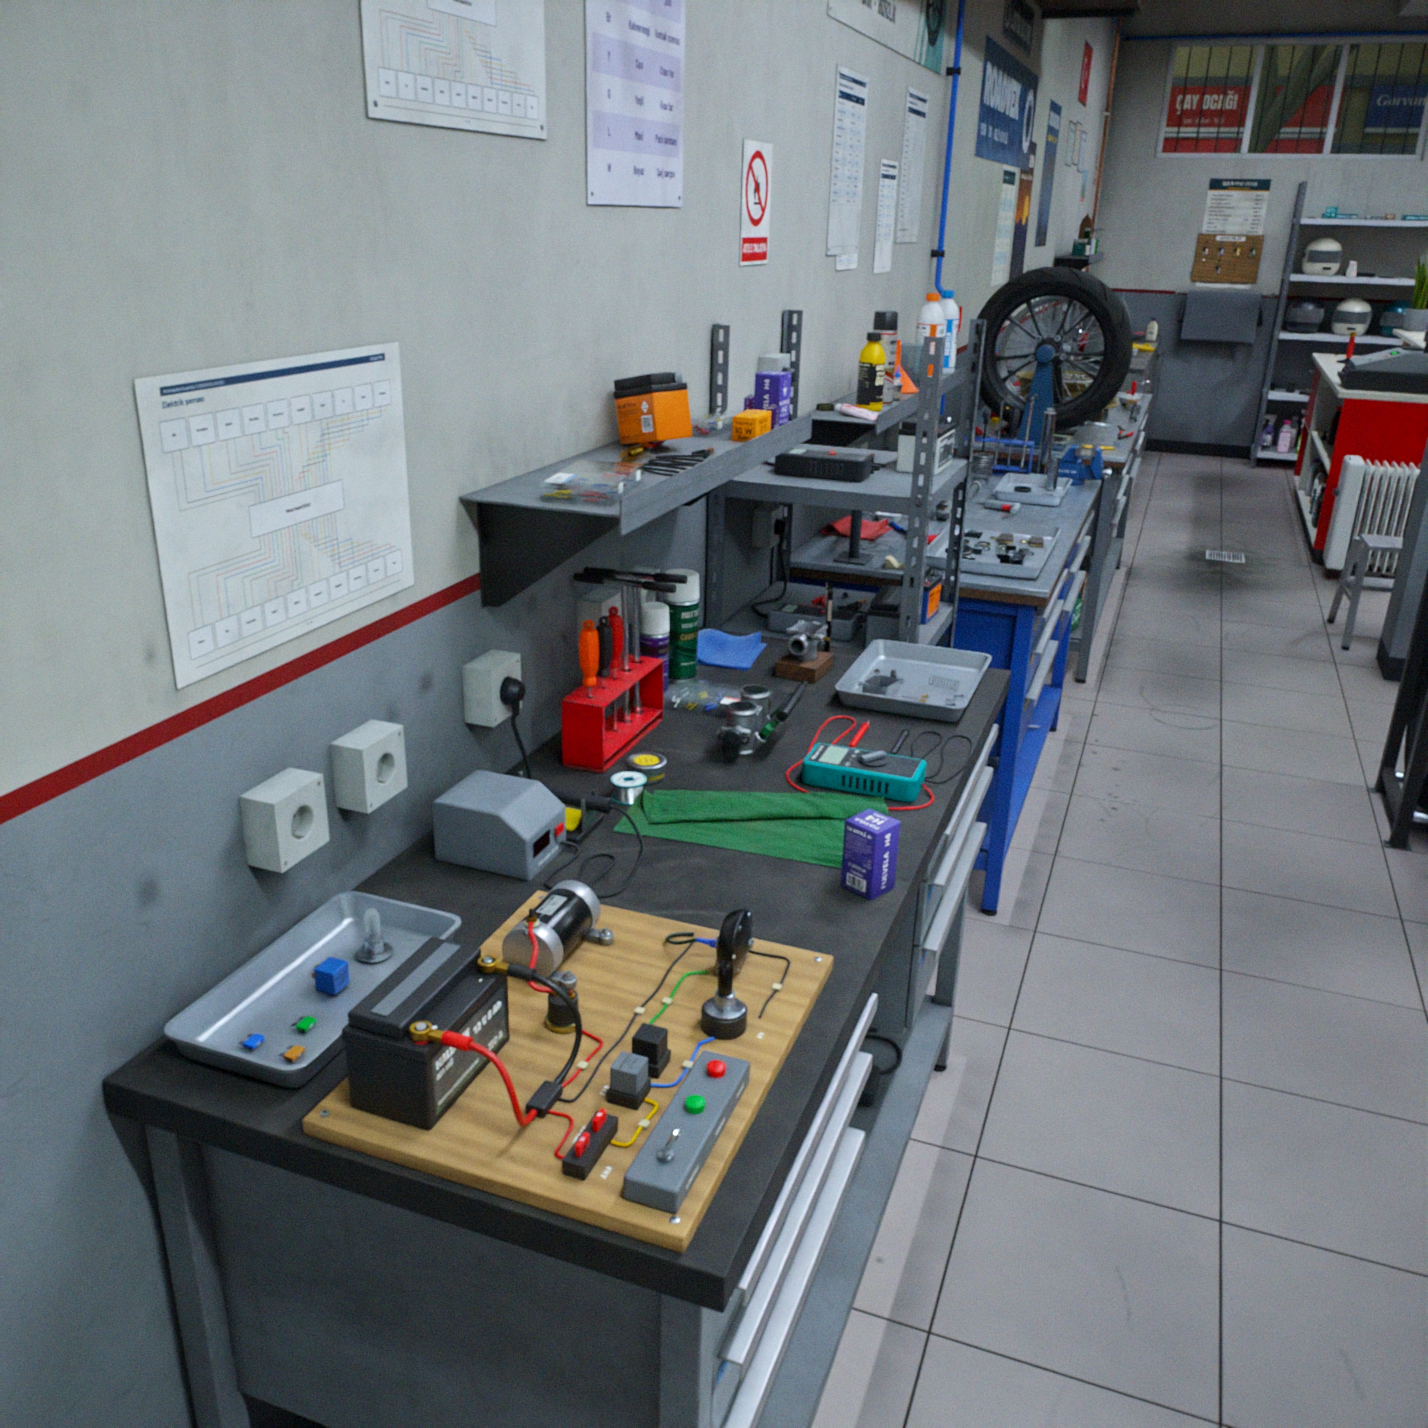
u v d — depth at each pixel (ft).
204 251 3.929
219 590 4.212
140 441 3.806
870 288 11.680
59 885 3.776
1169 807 12.969
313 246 4.399
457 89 5.042
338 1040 4.141
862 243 11.175
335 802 5.029
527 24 5.454
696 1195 3.548
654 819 5.811
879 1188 7.010
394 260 4.845
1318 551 22.606
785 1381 5.837
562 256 6.085
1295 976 10.102
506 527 5.722
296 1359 4.517
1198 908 11.069
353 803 4.998
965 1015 9.500
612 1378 3.943
